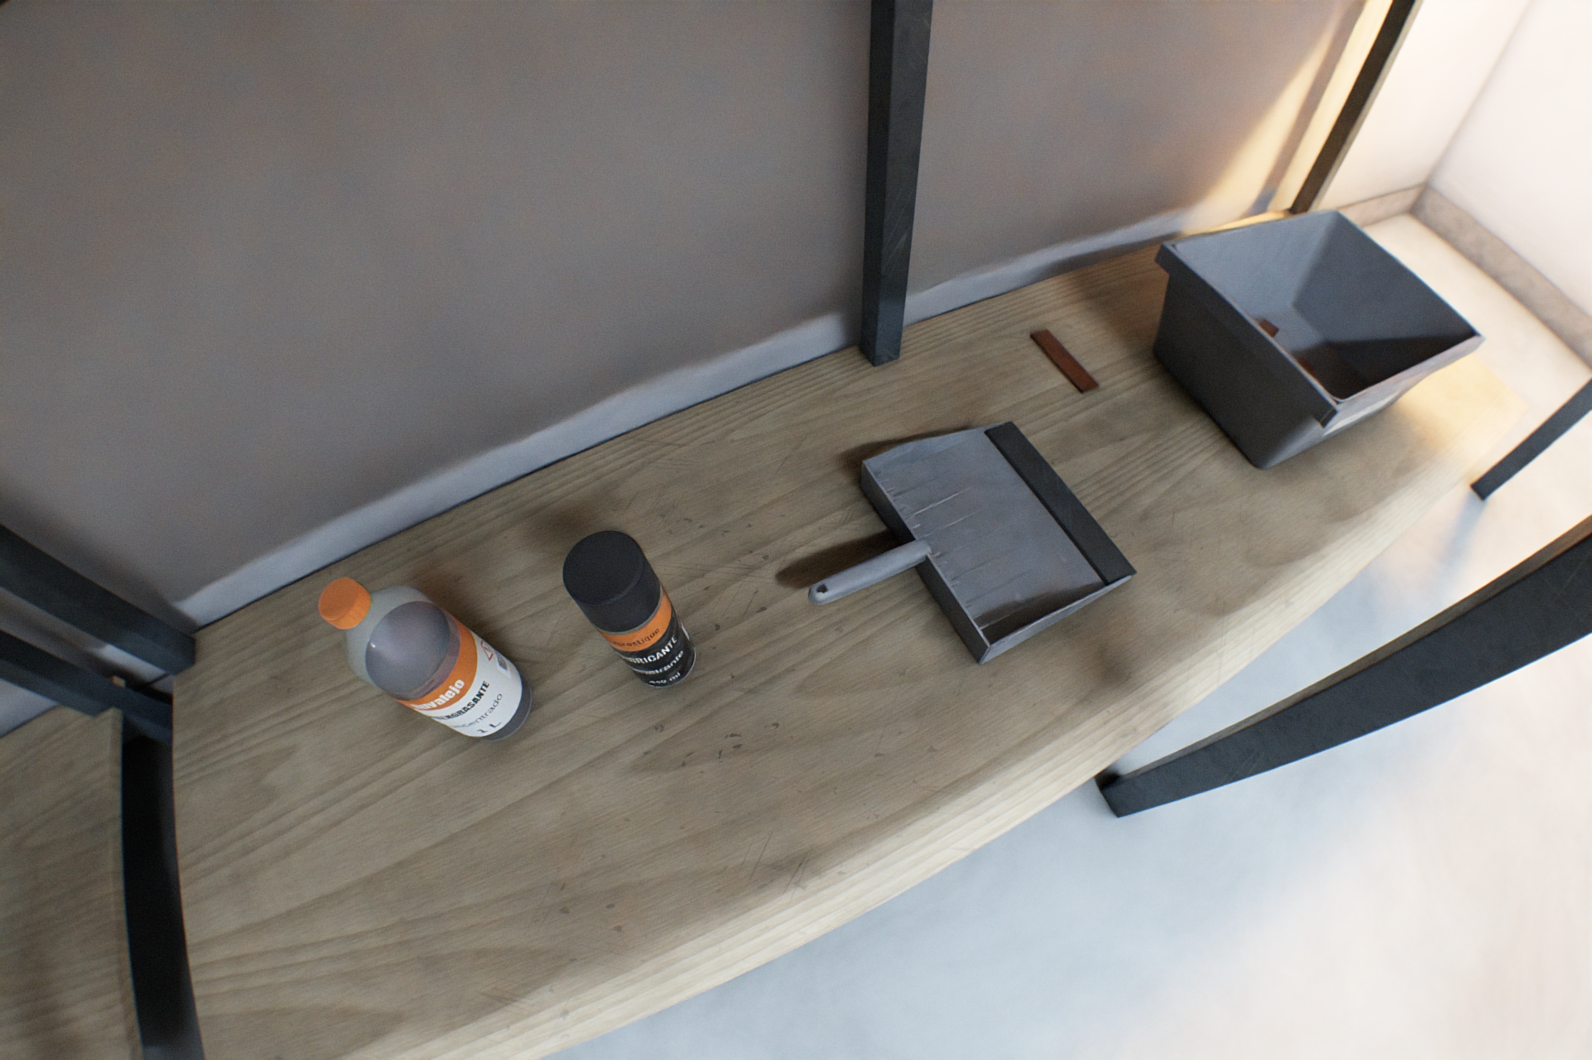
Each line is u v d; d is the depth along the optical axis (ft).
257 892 1.639
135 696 2.118
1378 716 1.033
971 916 2.117
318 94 1.209
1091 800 2.308
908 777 1.846
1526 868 1.915
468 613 2.169
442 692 1.541
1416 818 2.118
